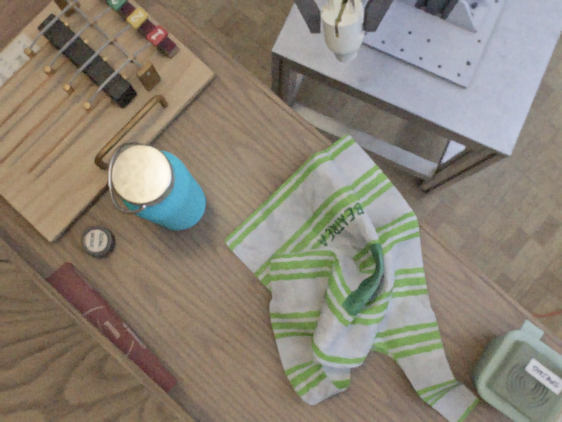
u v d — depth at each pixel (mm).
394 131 1443
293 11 985
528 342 642
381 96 965
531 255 1402
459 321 711
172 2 1486
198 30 762
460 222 1412
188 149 739
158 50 736
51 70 688
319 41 978
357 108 1450
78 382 412
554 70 1468
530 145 1440
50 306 505
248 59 1466
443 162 1257
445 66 963
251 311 711
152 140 731
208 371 701
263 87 751
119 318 657
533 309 1384
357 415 695
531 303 1386
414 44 968
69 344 462
